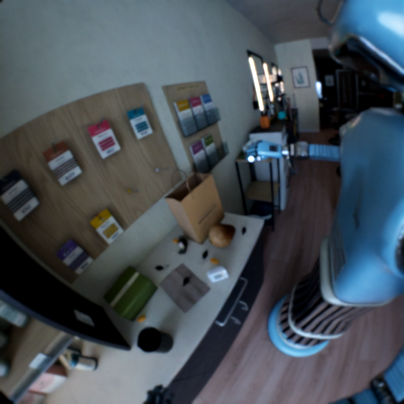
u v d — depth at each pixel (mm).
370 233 132
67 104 375
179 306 511
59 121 369
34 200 303
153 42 585
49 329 213
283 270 1269
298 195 2017
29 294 198
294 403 376
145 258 767
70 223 450
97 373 286
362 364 378
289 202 1968
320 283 297
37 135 318
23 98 250
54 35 237
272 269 1317
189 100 851
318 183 2075
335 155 494
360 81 4390
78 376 258
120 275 647
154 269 693
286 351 600
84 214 494
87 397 190
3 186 220
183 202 611
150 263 731
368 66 83
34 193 337
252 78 1690
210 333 480
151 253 788
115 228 575
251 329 937
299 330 440
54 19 200
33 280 254
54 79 315
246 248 658
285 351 604
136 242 717
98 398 199
